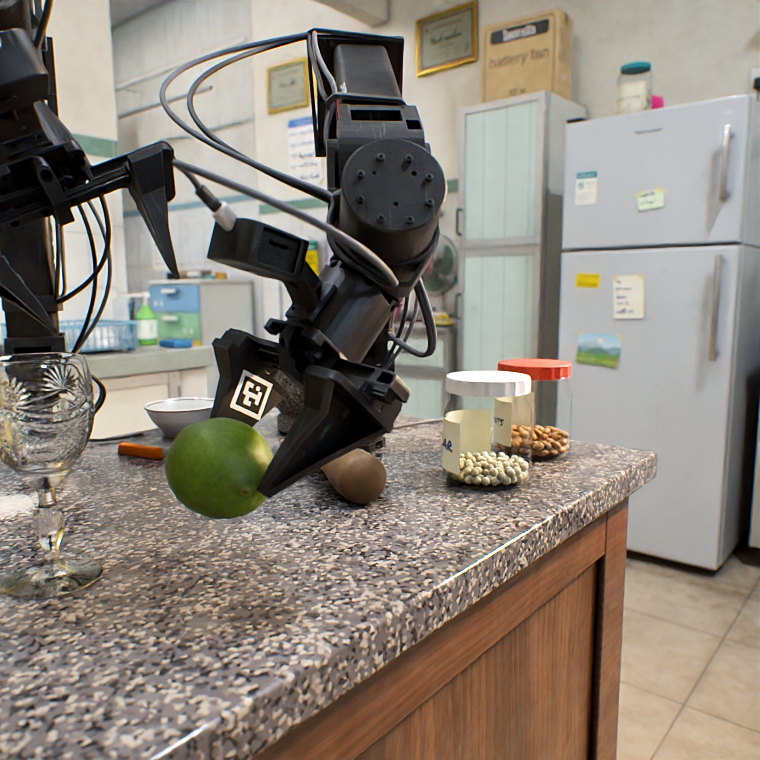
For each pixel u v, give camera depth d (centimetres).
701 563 230.1
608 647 76.9
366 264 42.6
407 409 330.3
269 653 35.8
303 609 40.7
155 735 29.3
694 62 271.7
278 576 45.4
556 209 286.3
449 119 347.9
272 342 47.4
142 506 60.2
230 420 40.8
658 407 233.2
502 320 295.0
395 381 37.9
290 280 40.7
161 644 36.8
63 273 72.7
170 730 29.7
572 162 242.4
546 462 73.9
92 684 33.2
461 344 309.7
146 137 523.6
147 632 38.1
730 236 212.5
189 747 29.2
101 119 246.9
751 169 215.6
